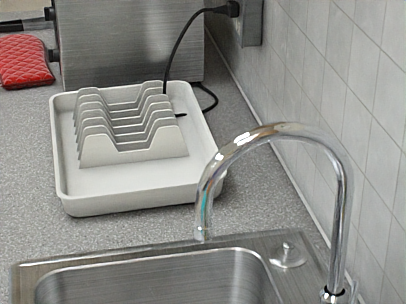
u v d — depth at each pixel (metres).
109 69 1.844
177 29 1.830
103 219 1.448
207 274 1.386
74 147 1.658
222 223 1.439
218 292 1.407
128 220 1.446
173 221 1.444
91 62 1.826
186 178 1.546
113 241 1.392
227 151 0.993
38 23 2.215
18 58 1.990
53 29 2.229
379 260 1.173
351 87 1.213
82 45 1.802
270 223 1.440
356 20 1.169
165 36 1.832
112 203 1.442
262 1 1.635
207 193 1.013
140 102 1.736
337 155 1.026
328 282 1.141
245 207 1.483
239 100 1.860
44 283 1.311
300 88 1.457
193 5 1.810
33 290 1.278
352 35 1.189
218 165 0.998
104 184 1.535
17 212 1.466
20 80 1.893
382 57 1.092
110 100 1.796
